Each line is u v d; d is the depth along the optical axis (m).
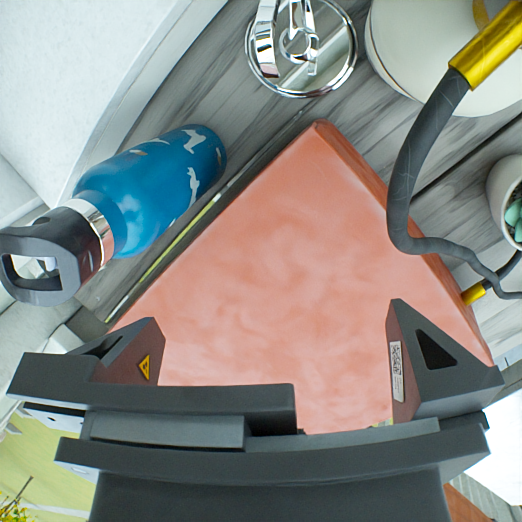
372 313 0.270
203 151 0.297
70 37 0.205
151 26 0.191
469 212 0.304
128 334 0.119
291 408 0.073
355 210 0.230
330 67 0.265
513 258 0.275
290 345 0.313
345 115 0.293
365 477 0.060
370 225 0.232
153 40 0.203
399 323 0.115
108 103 0.231
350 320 0.280
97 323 0.595
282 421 0.077
